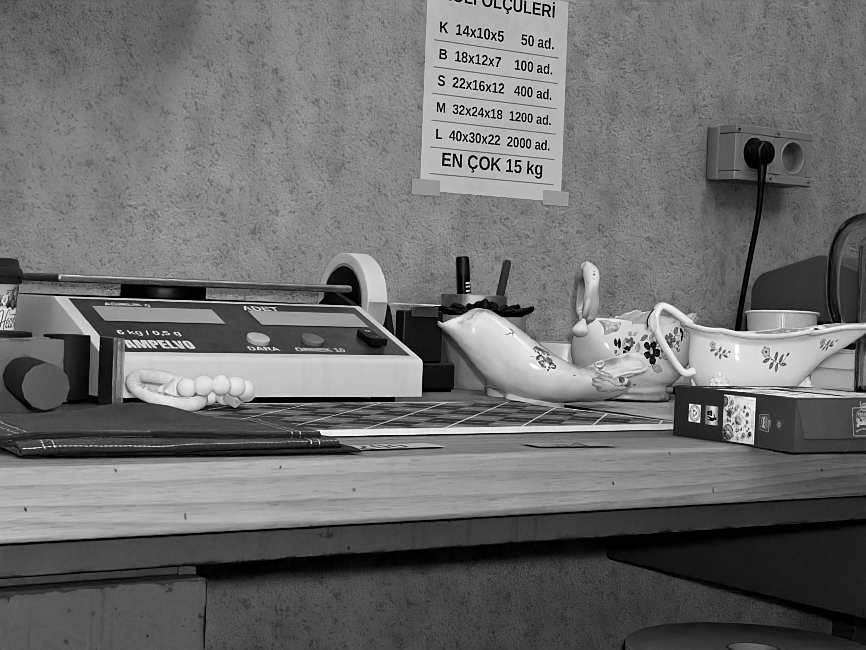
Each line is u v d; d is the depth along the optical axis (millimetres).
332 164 1801
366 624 1848
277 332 1386
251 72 1740
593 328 1534
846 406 1111
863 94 2290
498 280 1937
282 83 1762
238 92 1732
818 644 1670
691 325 1384
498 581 1953
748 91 2162
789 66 2204
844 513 1244
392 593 1866
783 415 1098
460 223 1903
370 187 1830
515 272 1951
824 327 1433
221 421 1008
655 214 2075
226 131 1725
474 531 1045
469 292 1808
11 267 1295
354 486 945
